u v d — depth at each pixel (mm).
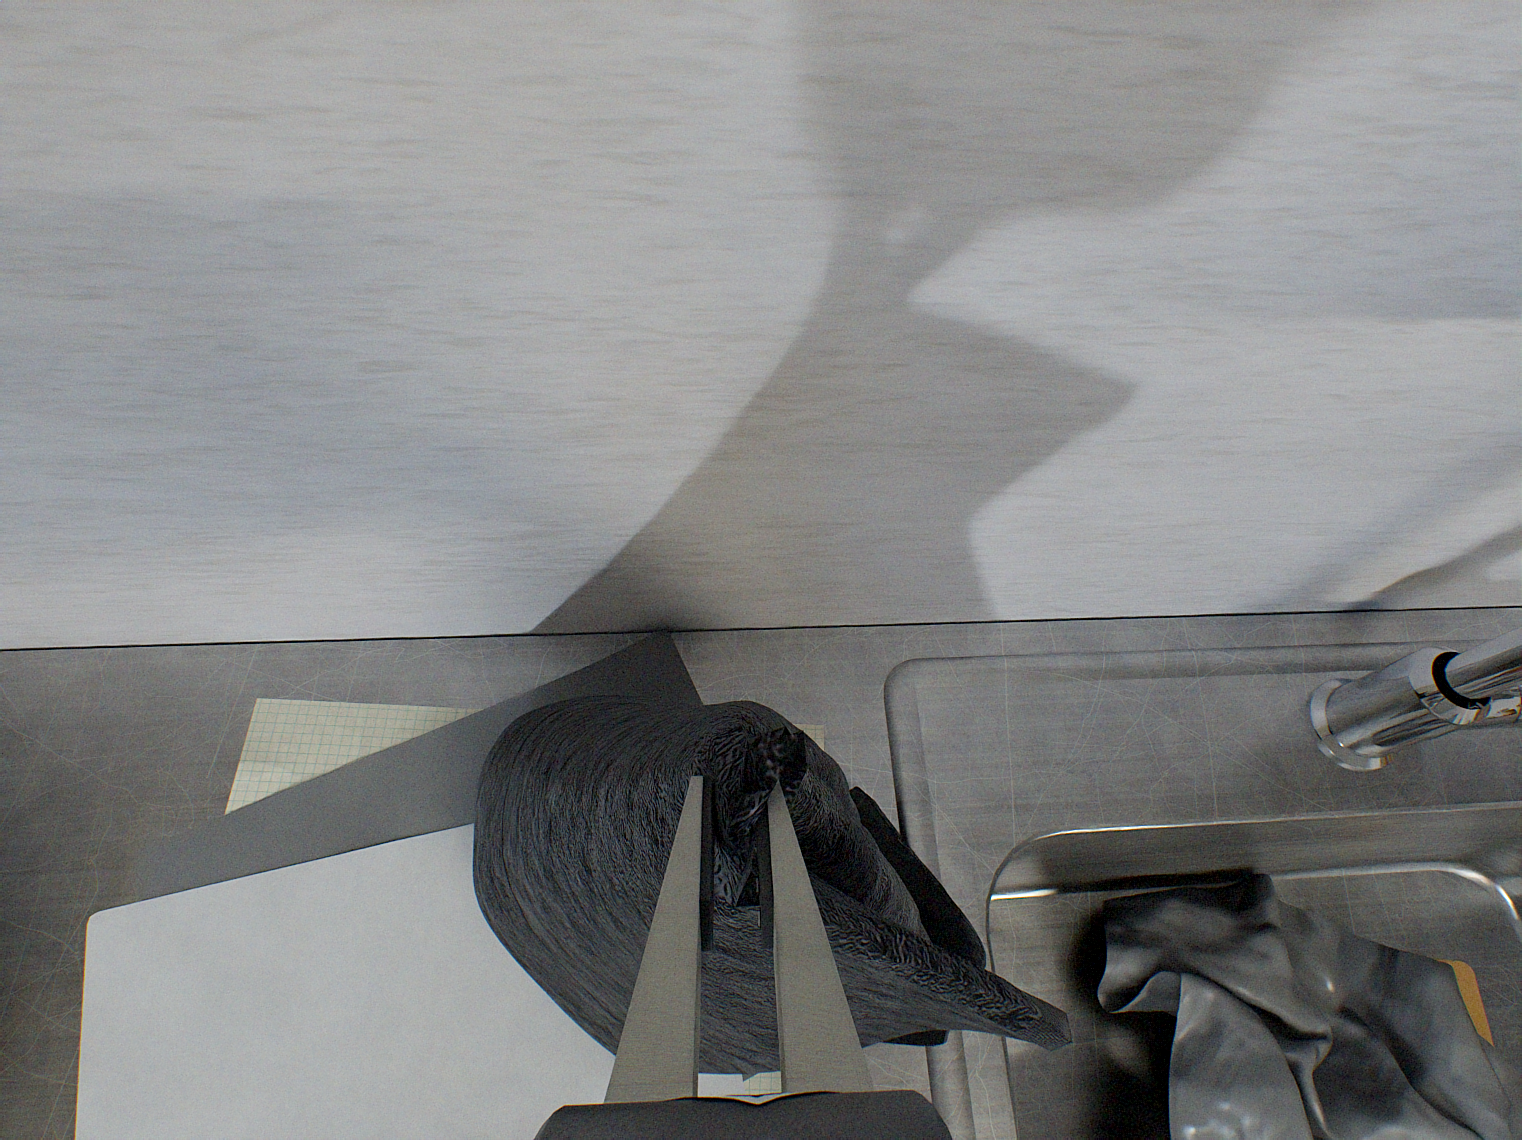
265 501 355
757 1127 71
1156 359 308
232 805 445
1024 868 561
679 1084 118
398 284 254
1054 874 590
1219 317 290
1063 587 488
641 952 260
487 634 495
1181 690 514
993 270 264
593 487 361
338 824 445
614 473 353
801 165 226
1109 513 411
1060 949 611
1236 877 641
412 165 218
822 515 395
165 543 380
